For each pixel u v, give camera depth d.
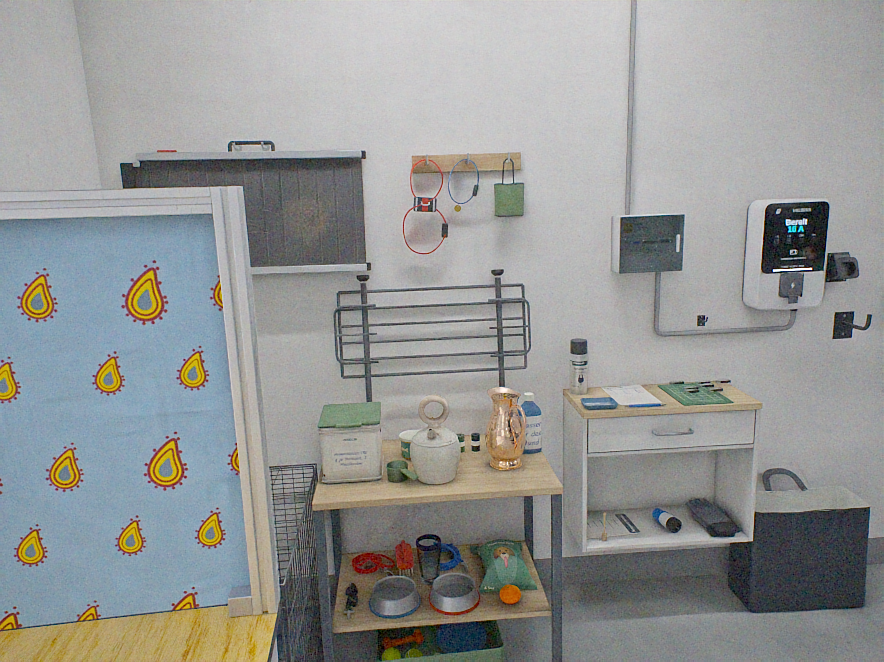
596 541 2.444
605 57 2.330
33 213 1.005
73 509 1.142
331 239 2.326
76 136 2.125
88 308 1.079
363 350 2.471
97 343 1.092
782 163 2.455
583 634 2.437
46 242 1.052
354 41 2.254
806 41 2.375
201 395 1.129
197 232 1.075
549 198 2.413
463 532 2.653
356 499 2.063
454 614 2.210
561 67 2.325
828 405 2.667
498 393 2.277
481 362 2.517
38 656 1.102
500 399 2.186
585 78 2.338
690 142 2.413
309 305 2.421
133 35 2.198
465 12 2.264
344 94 2.285
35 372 1.090
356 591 2.345
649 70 2.351
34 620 1.173
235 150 2.291
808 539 2.479
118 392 1.111
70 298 1.073
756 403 2.331
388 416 2.531
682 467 2.663
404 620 2.194
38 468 1.121
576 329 2.521
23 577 1.156
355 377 2.403
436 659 2.222
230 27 2.216
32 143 1.866
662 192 2.441
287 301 2.412
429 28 2.265
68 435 1.116
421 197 2.330
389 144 2.330
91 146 2.226
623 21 2.311
